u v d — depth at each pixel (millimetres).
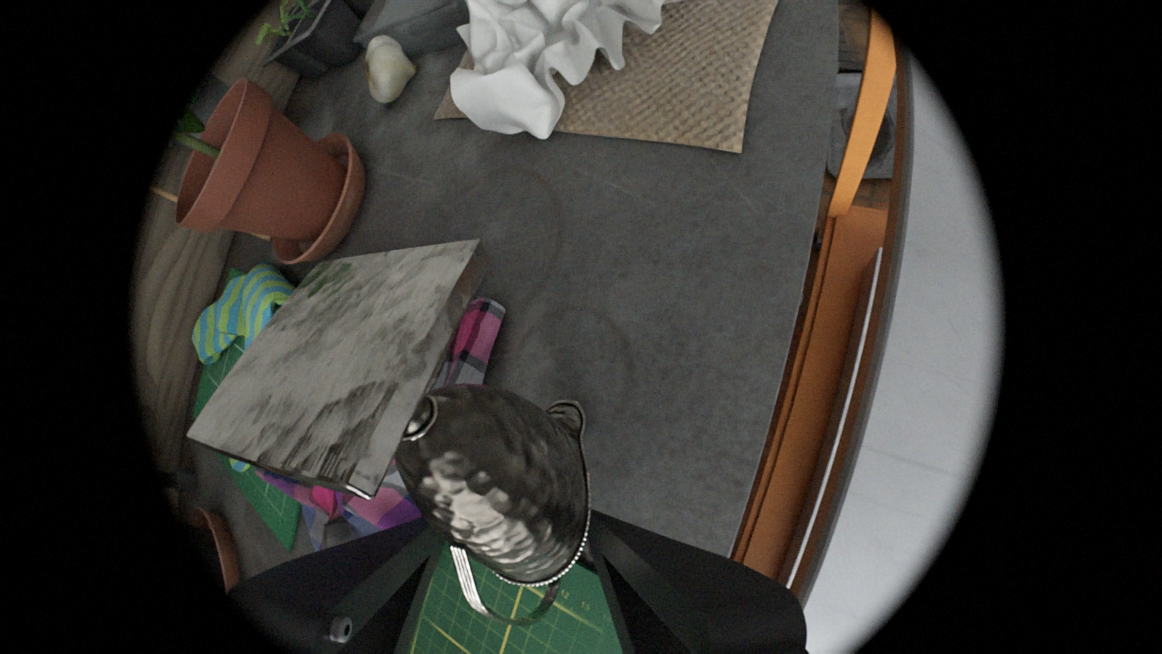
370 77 268
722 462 139
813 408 652
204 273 389
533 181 209
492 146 229
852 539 132
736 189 157
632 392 160
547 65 176
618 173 185
